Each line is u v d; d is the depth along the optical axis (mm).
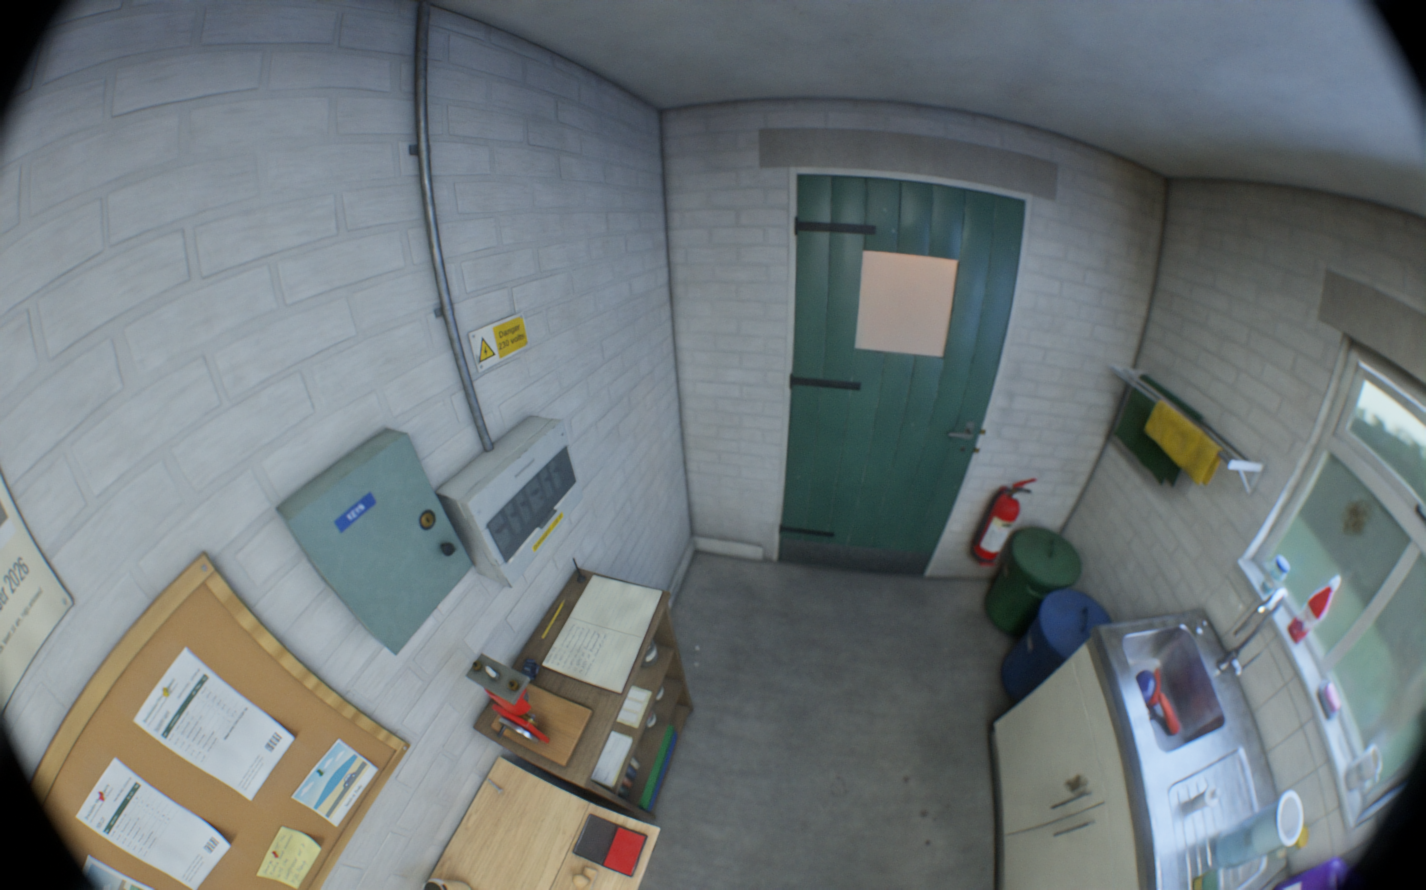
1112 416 1242
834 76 856
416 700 470
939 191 1112
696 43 676
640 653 802
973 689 1309
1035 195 992
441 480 584
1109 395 1211
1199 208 568
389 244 421
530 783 598
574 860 448
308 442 336
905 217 1196
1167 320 870
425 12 286
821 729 1288
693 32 618
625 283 1189
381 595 392
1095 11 205
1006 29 390
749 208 1333
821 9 497
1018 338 1263
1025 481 1431
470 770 552
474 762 570
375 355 436
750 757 1204
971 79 677
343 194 321
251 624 209
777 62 790
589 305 1008
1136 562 961
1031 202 1008
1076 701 654
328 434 368
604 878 421
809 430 1719
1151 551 885
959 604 1754
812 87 967
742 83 960
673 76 883
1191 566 649
